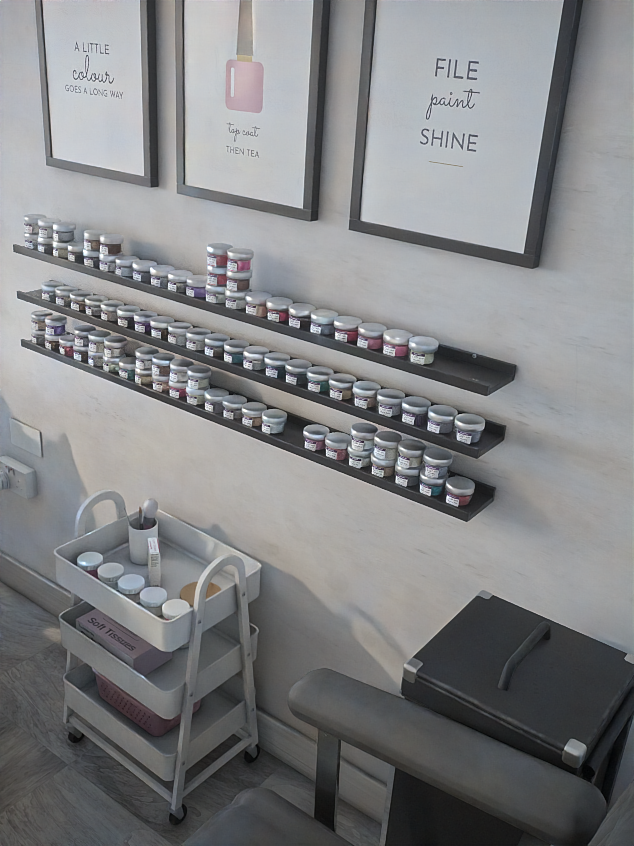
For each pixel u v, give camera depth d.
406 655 1.928
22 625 2.735
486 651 1.443
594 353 1.461
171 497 2.265
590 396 1.488
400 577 1.871
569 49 1.316
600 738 1.332
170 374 1.982
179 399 1.974
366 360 1.753
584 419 1.507
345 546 1.941
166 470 2.244
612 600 1.579
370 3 1.487
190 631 1.893
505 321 1.542
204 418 1.933
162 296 1.897
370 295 1.700
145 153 1.917
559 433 1.544
